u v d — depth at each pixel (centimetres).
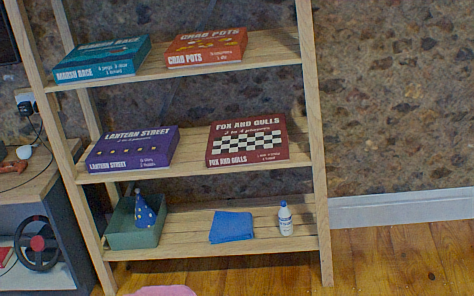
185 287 210.4
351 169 221.1
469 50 191.2
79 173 192.3
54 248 219.6
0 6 184.6
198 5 193.2
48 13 199.5
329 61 199.2
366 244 219.1
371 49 195.0
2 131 227.9
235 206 223.0
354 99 205.7
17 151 210.2
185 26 197.4
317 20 191.5
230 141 185.8
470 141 209.4
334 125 211.7
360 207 225.0
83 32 202.2
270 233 203.2
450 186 220.1
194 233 210.5
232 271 217.2
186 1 193.1
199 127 211.5
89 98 206.8
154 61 177.4
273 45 173.2
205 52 163.0
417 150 213.3
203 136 203.8
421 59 195.2
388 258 209.5
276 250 194.7
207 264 223.5
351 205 225.2
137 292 212.1
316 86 161.9
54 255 219.2
